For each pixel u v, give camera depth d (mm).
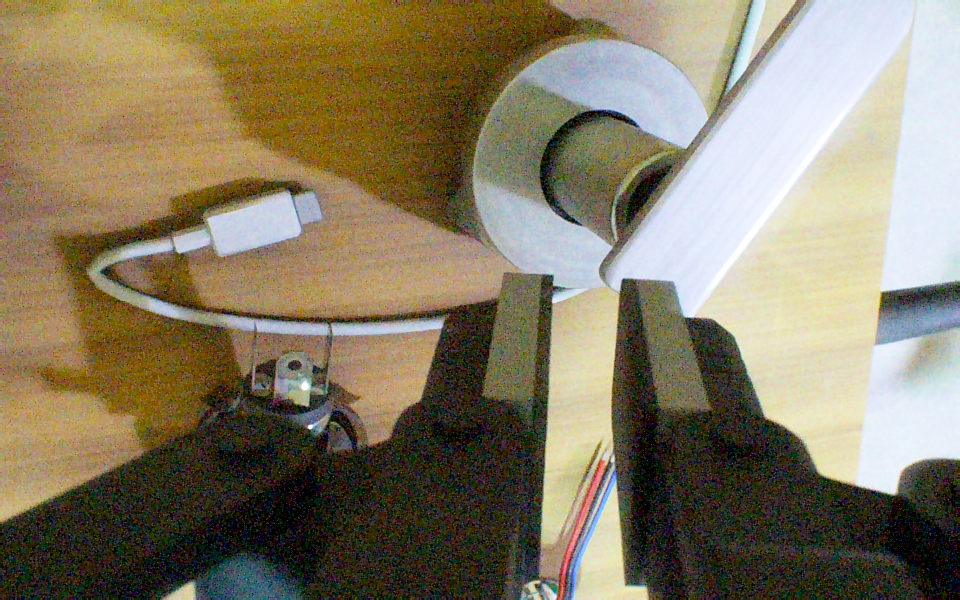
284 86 225
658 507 86
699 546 68
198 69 219
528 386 93
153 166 224
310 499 79
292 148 231
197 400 239
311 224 238
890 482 1510
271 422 84
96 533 69
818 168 272
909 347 1427
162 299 235
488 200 204
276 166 231
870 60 161
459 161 243
